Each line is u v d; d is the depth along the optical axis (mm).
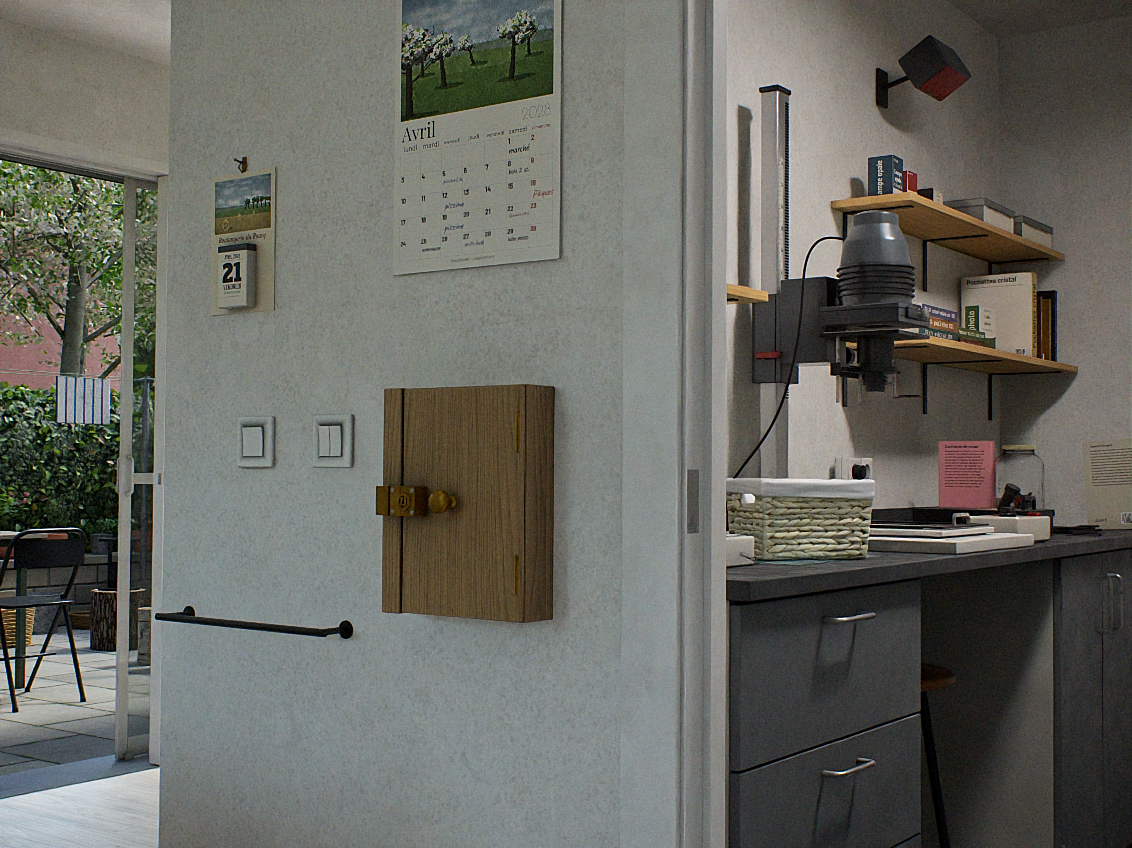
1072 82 4619
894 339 3166
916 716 2618
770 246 3265
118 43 4888
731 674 2103
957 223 3926
